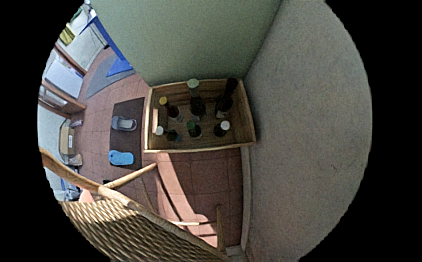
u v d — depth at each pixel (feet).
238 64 1.036
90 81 2.336
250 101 1.259
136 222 0.226
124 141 1.661
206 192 1.456
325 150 0.252
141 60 0.793
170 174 1.541
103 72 2.345
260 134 1.065
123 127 1.611
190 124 1.002
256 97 1.086
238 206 1.353
